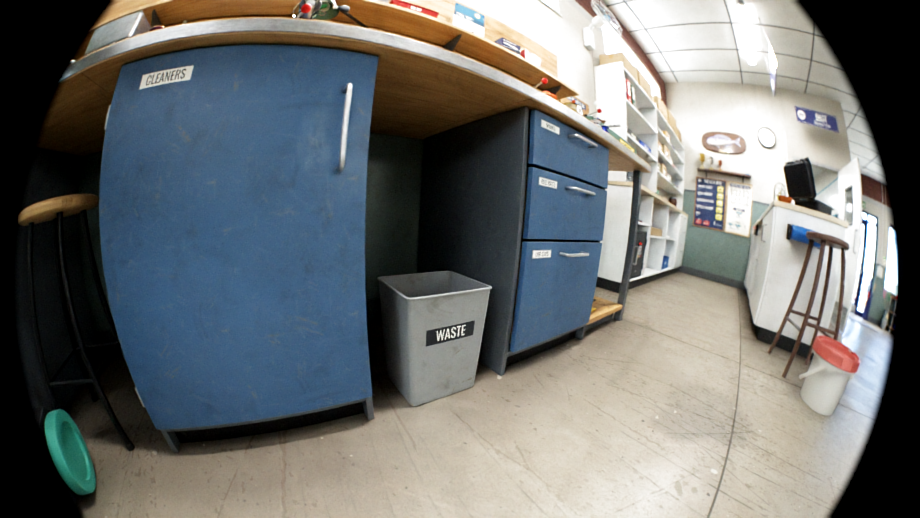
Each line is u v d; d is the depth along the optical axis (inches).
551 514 15.95
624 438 23.36
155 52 6.59
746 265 100.44
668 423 24.25
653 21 68.33
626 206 75.24
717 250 115.97
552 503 17.00
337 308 21.06
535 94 25.31
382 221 47.87
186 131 11.08
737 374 30.99
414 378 27.81
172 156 10.97
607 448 22.38
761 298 42.26
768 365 31.06
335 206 19.12
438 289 36.46
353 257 20.89
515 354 39.10
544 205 31.83
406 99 27.93
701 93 100.57
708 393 28.08
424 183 48.12
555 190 32.43
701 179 117.42
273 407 19.23
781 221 35.17
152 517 6.56
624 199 75.42
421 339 26.89
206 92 10.99
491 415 28.40
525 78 54.88
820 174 64.09
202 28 7.83
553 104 27.14
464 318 29.28
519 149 29.56
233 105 12.62
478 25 45.51
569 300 39.95
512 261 32.68
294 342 19.51
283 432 21.92
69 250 11.86
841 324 34.25
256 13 22.67
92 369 8.84
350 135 18.24
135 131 8.25
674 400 28.22
